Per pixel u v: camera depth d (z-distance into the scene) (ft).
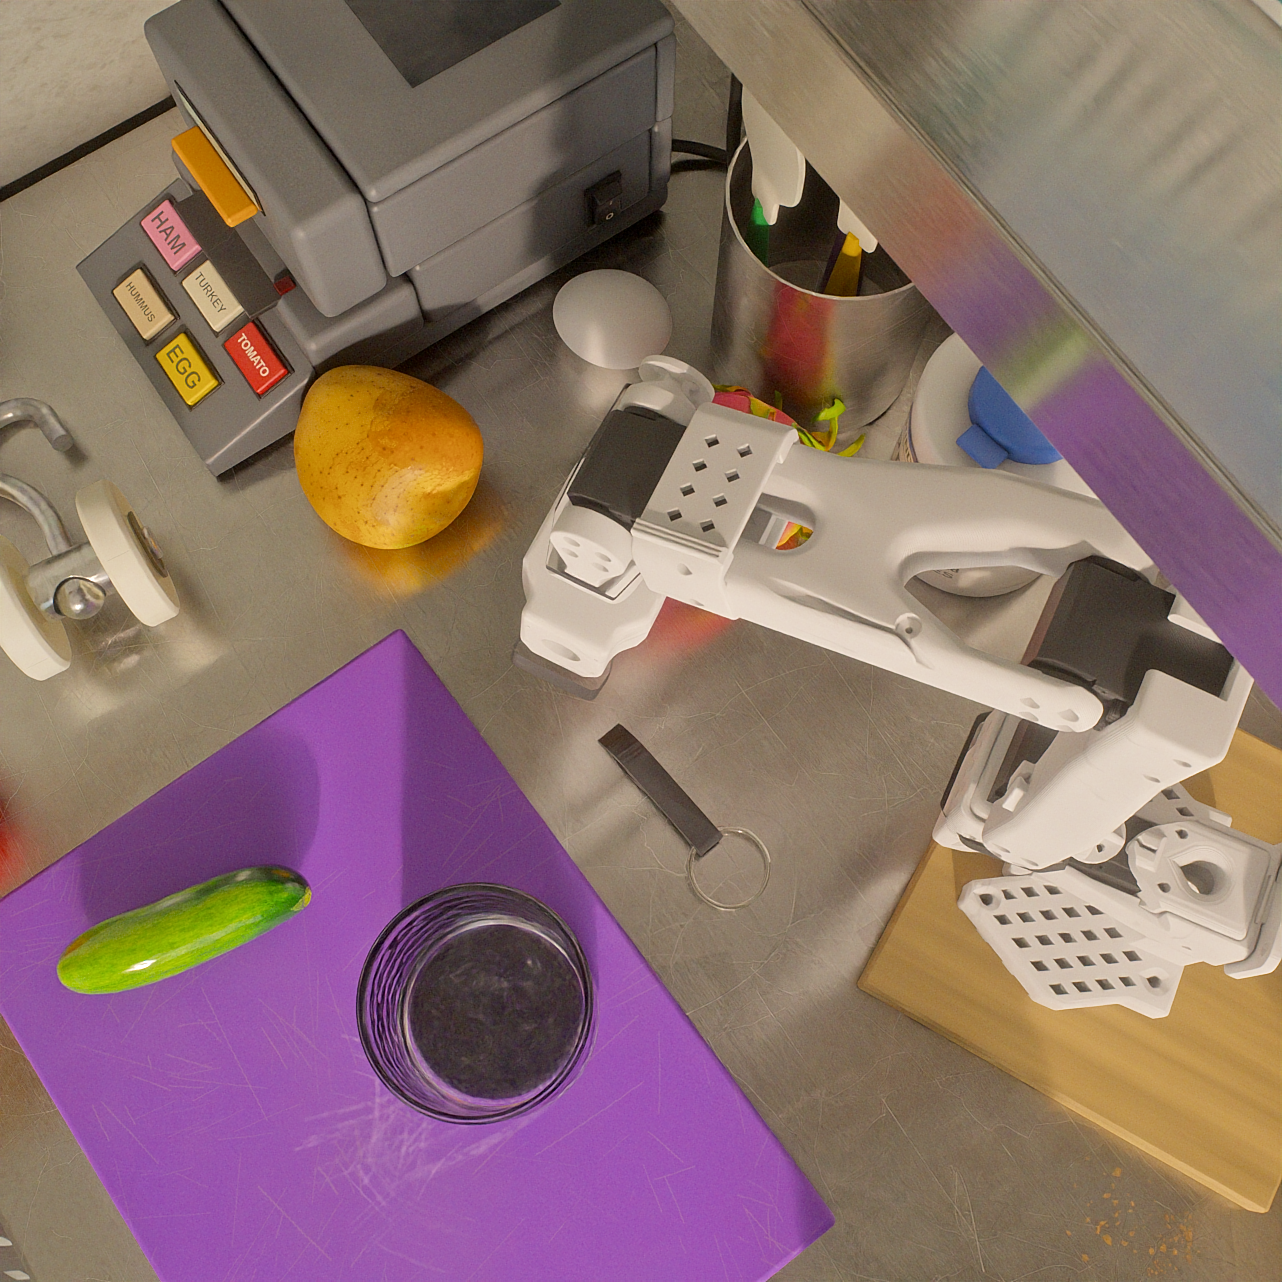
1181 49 0.731
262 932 1.917
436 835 2.008
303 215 1.843
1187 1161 1.860
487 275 2.179
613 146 2.092
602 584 1.475
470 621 2.144
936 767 2.073
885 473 1.336
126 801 2.068
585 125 2.006
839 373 2.023
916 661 1.284
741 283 1.936
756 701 2.104
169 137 2.401
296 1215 1.863
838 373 2.023
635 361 2.184
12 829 2.057
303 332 2.071
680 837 2.046
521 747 2.087
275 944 1.965
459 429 2.039
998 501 1.300
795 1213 1.858
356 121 1.884
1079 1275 1.872
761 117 1.747
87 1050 1.926
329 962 1.957
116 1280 1.880
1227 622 0.722
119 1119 1.900
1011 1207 1.897
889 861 2.033
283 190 1.854
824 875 2.028
